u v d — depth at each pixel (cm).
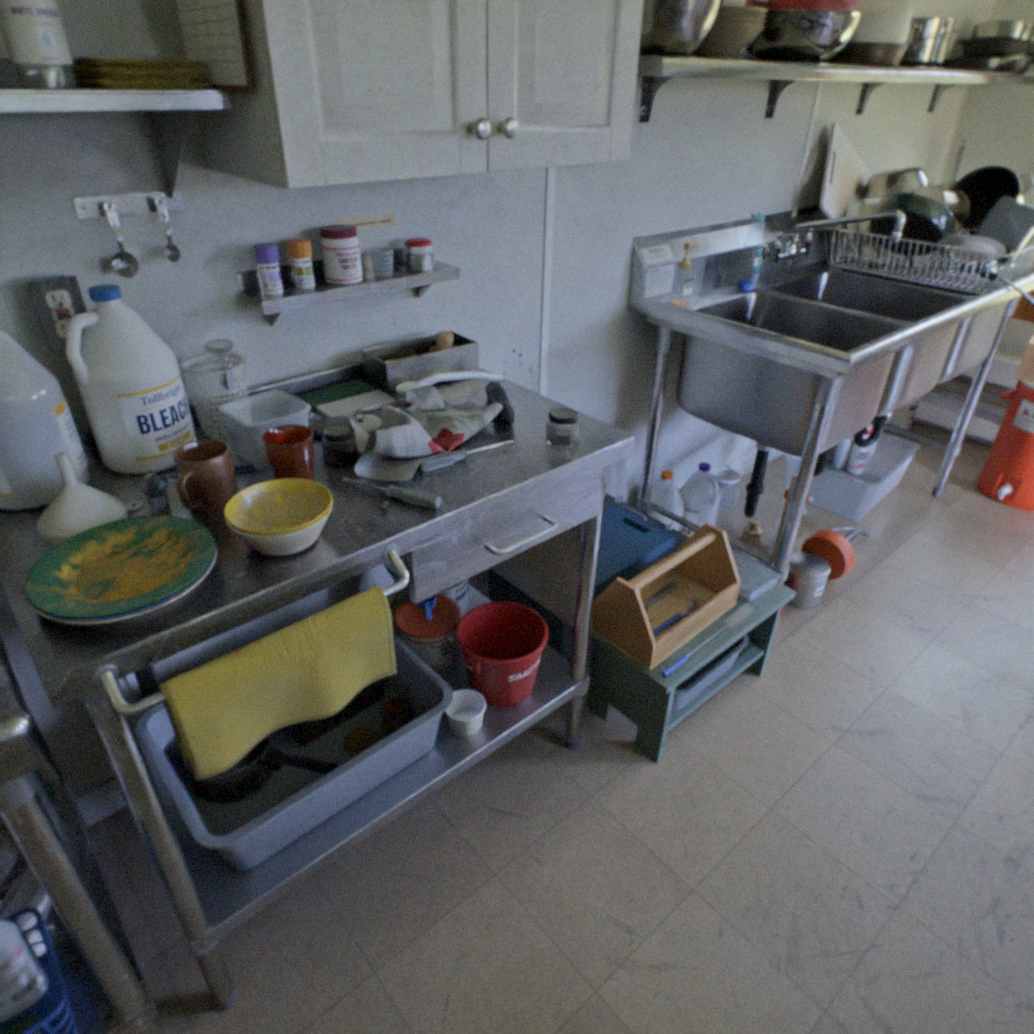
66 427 111.0
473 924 145.2
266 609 95.9
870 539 269.8
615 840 161.6
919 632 224.5
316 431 134.4
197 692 86.4
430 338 164.8
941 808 170.0
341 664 99.6
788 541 204.8
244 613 93.8
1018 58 262.9
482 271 173.6
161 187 121.3
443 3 108.9
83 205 114.7
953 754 183.8
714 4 148.3
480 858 157.4
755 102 215.6
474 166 123.4
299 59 98.1
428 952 140.4
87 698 87.4
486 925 145.0
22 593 93.1
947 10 267.5
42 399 105.8
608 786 173.9
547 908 148.2
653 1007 132.7
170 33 113.4
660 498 250.1
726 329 190.9
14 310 114.7
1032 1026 130.9
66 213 114.0
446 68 113.5
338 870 154.6
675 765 179.5
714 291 229.6
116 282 122.6
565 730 188.6
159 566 96.4
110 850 157.7
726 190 223.8
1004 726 192.1
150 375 114.0
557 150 133.8
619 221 197.9
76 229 115.8
